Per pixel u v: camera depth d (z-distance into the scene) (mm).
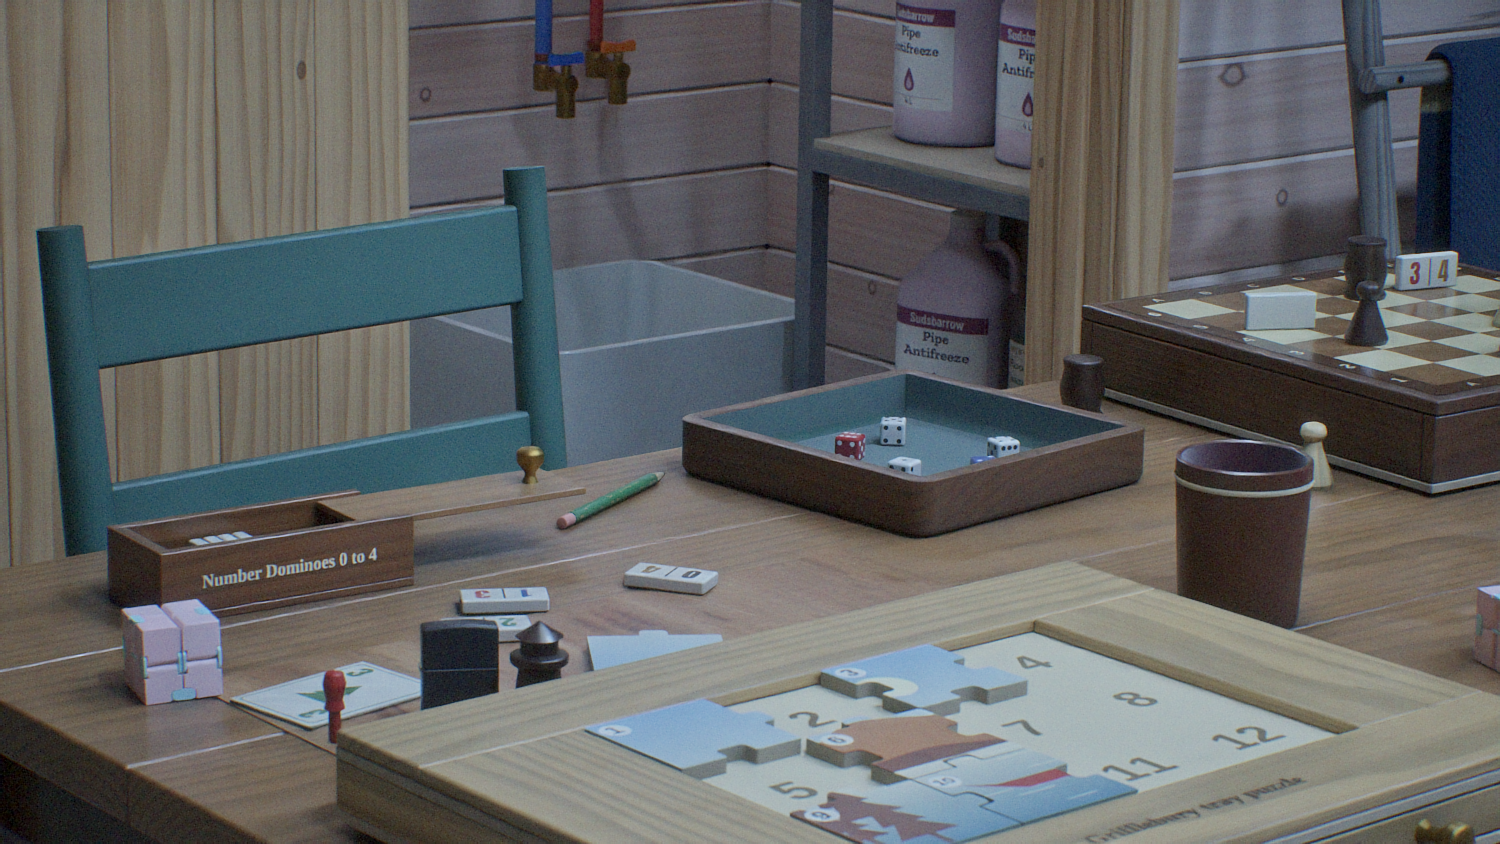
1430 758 1758
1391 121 4393
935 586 2181
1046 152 4209
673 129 5433
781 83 5516
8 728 1953
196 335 2383
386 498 2198
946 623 1950
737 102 5496
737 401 5012
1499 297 2673
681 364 4937
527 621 2074
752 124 5521
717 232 5520
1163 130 4143
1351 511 2356
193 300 2380
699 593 2154
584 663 2031
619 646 2033
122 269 2346
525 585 2172
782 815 1670
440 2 5143
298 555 2121
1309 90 4297
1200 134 4203
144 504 2367
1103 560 2242
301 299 2431
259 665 2020
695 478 2405
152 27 3193
